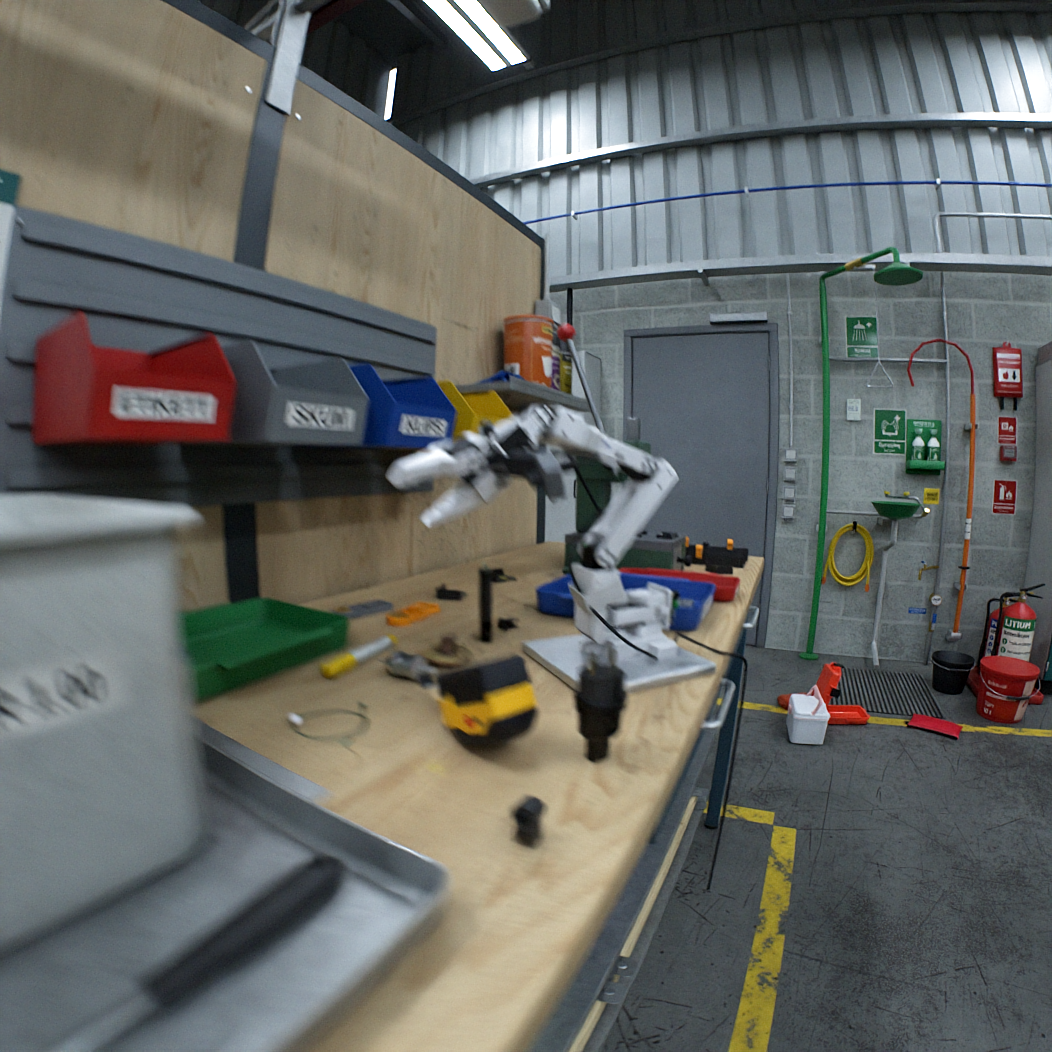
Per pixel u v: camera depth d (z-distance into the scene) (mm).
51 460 500
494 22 2824
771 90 2936
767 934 1015
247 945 184
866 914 1021
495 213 1336
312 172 799
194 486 683
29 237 428
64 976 145
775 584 3154
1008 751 1655
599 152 3424
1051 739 1670
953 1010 683
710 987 879
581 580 607
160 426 438
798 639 3105
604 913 261
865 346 2790
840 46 2630
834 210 2857
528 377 1327
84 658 198
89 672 200
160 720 234
